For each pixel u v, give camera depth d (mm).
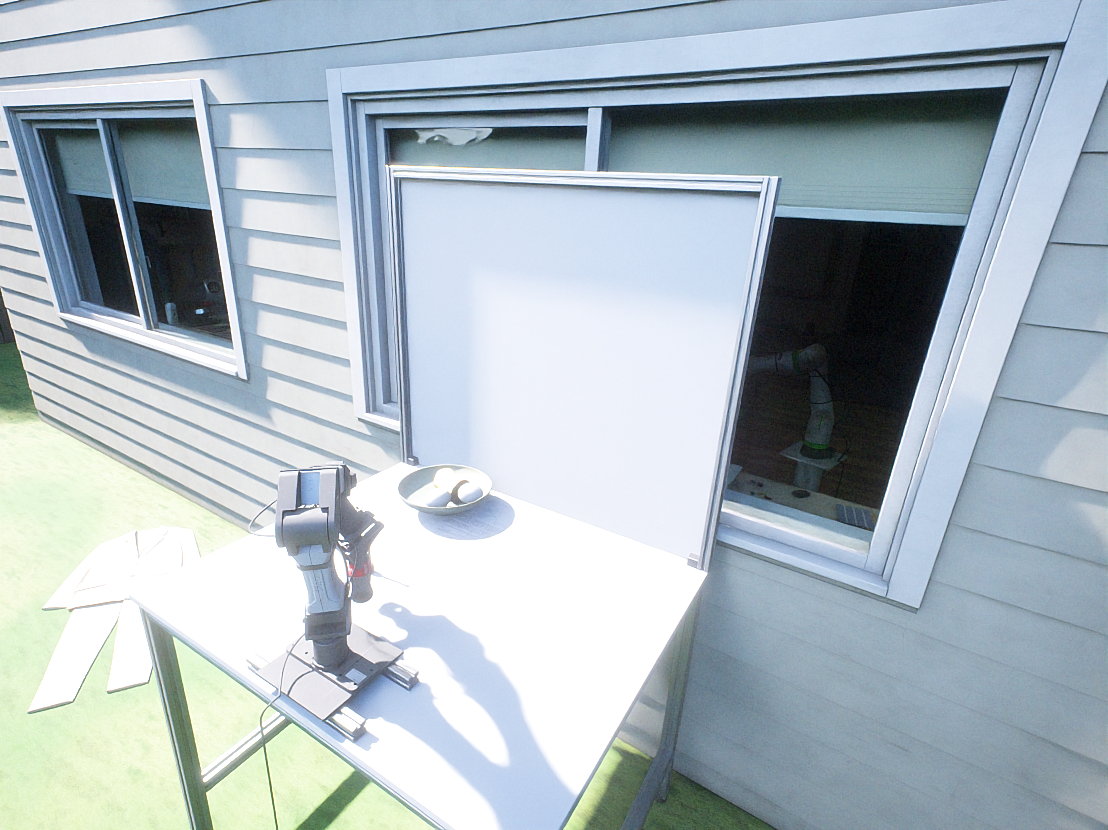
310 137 2041
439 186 1683
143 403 3388
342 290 2183
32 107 3072
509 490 1880
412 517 1736
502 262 1643
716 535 1534
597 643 1284
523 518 1760
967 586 1316
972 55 1075
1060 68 1008
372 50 1796
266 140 2169
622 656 1251
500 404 1796
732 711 1760
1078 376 1116
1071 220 1062
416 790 956
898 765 1524
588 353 1580
